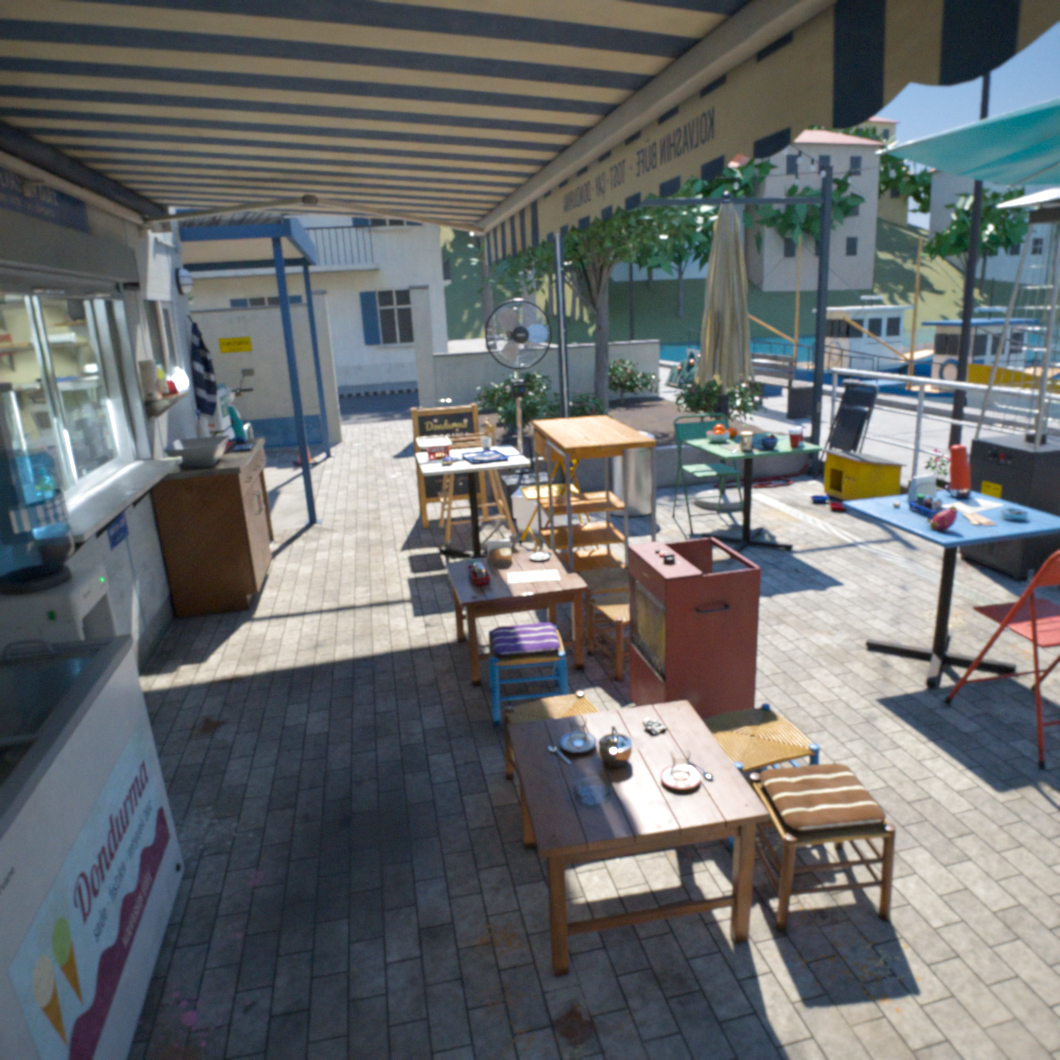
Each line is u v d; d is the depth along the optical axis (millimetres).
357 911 2219
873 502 3562
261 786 2850
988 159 2585
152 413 4278
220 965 2041
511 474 6755
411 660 3845
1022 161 2724
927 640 3750
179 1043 1809
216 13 1626
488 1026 1830
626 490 4666
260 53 1889
